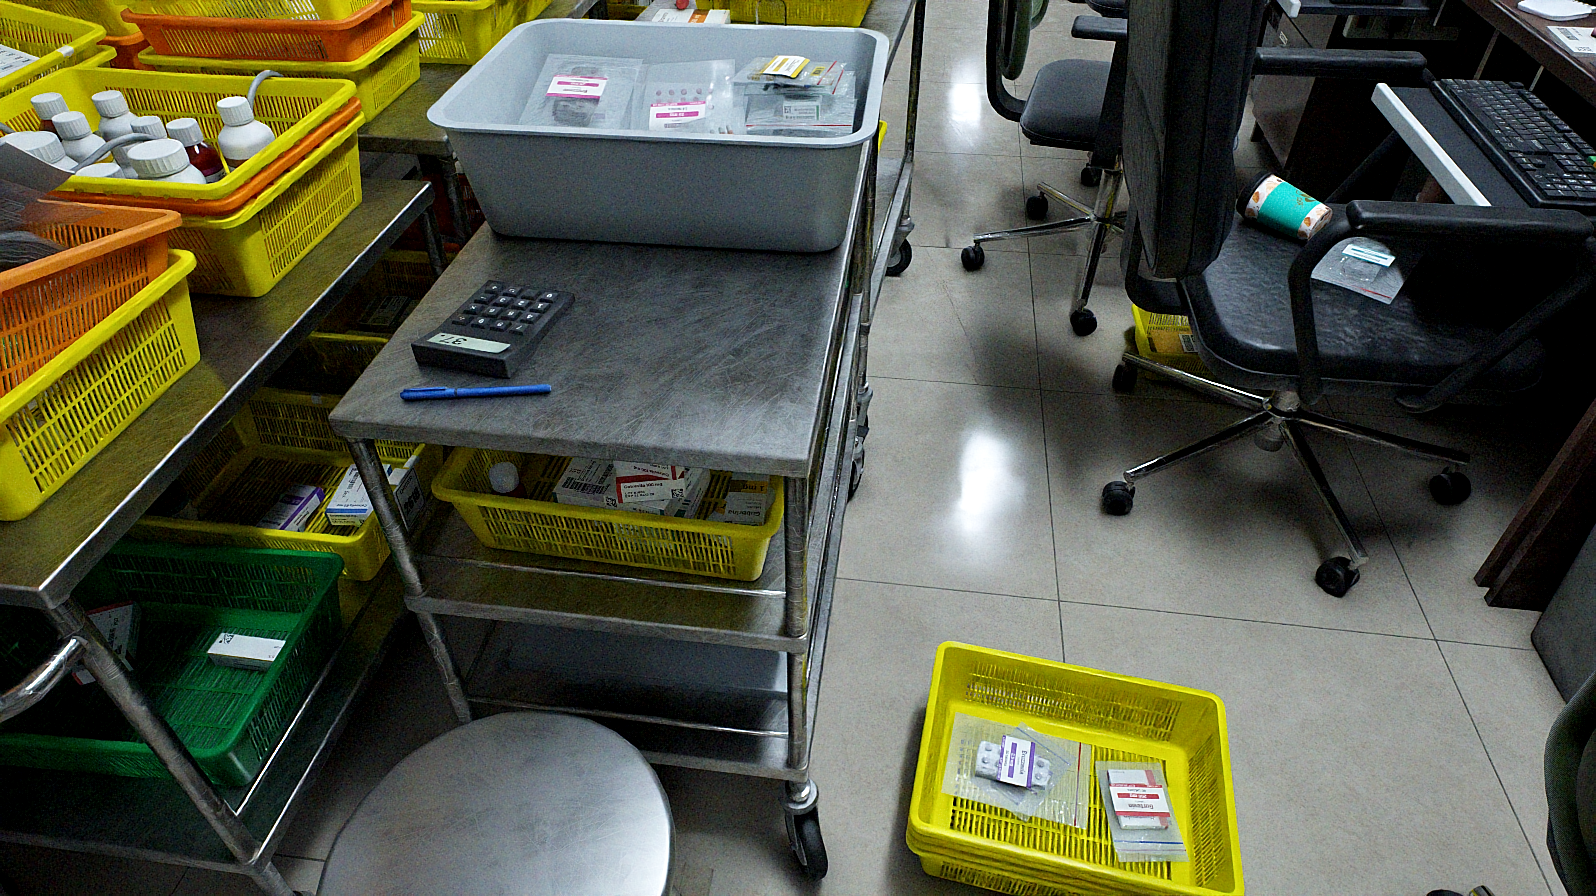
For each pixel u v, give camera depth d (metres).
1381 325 1.484
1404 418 2.026
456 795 0.901
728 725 1.186
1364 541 1.762
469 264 1.127
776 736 1.176
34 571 0.770
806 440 0.882
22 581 0.762
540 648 1.326
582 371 0.965
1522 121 1.482
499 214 1.149
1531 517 1.568
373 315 1.803
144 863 1.331
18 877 1.319
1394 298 1.533
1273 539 1.768
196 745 1.156
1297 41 2.705
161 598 1.313
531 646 1.328
